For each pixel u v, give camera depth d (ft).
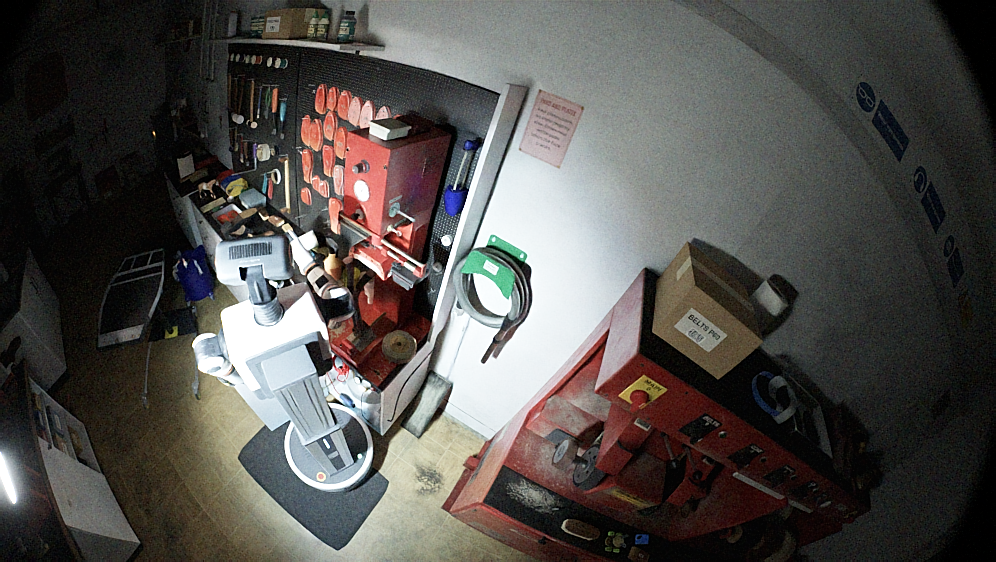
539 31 2.186
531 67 2.429
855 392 1.961
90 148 4.436
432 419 6.545
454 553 4.520
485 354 4.360
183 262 5.220
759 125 1.706
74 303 3.497
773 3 0.982
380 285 4.278
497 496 3.356
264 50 3.494
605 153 2.589
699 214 2.424
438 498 5.292
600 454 2.833
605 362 2.472
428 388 5.903
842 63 0.847
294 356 2.221
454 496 5.270
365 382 5.542
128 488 2.301
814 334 2.174
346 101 3.352
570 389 4.009
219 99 5.050
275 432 5.011
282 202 5.462
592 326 3.701
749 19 1.165
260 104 4.255
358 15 2.712
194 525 2.815
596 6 1.832
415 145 2.524
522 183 3.155
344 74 3.200
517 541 3.891
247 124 4.562
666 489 2.801
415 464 5.680
